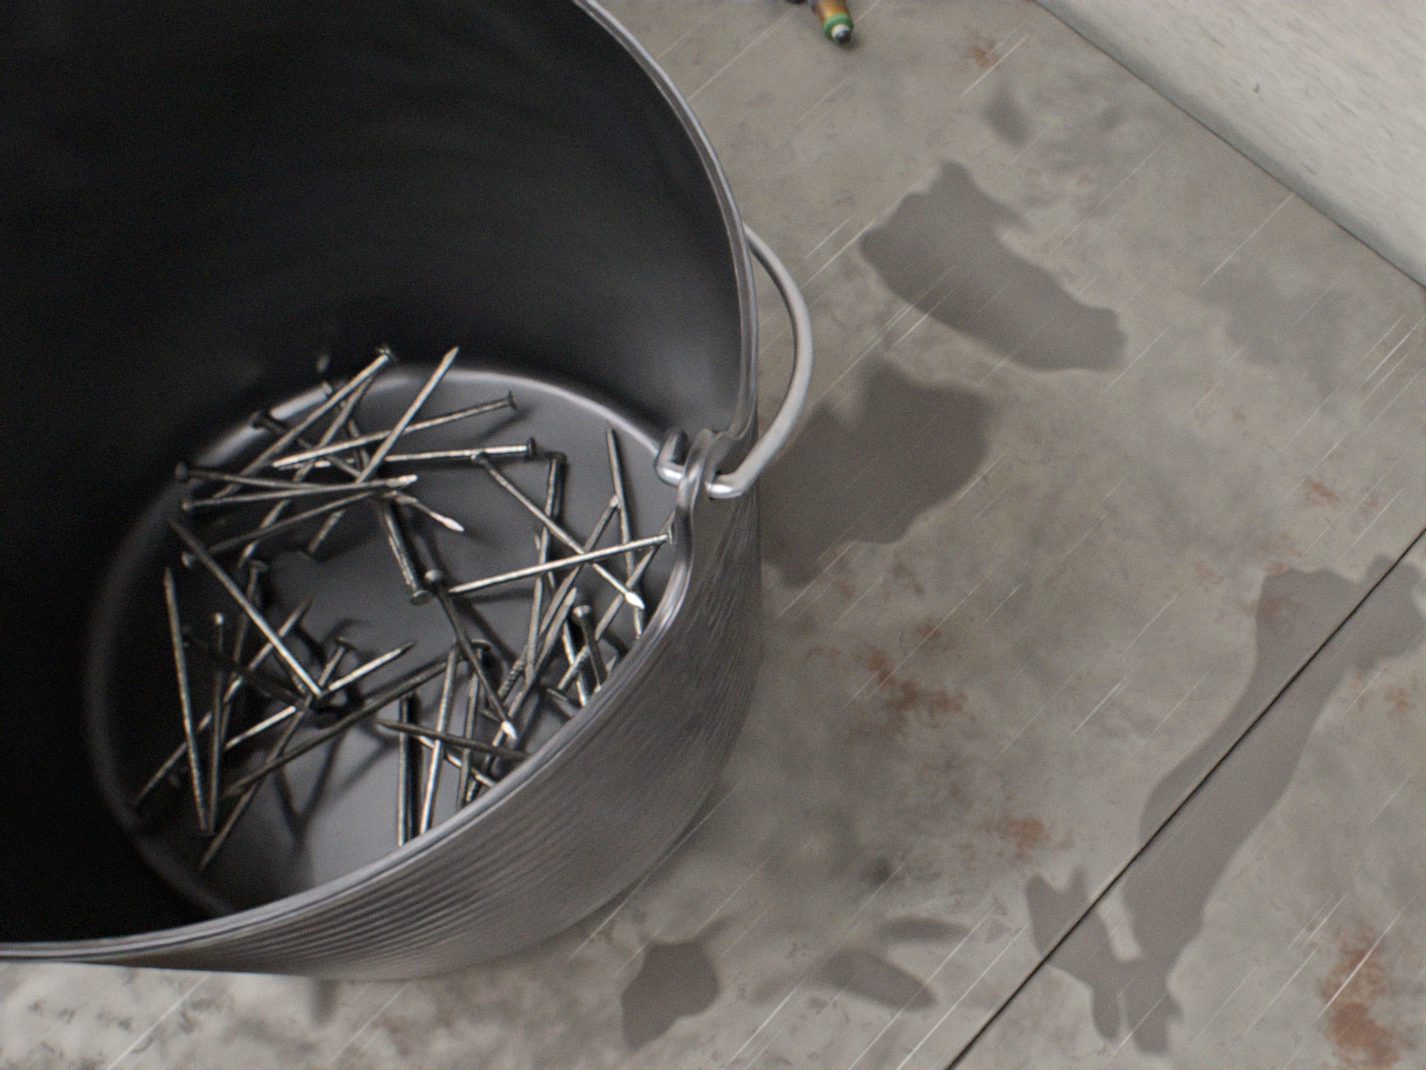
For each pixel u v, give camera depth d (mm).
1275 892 699
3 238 632
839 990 682
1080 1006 682
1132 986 685
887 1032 677
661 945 687
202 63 622
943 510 752
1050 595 740
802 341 558
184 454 736
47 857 627
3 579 673
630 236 645
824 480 756
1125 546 748
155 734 706
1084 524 751
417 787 701
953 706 723
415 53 620
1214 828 708
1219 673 730
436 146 657
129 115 628
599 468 750
